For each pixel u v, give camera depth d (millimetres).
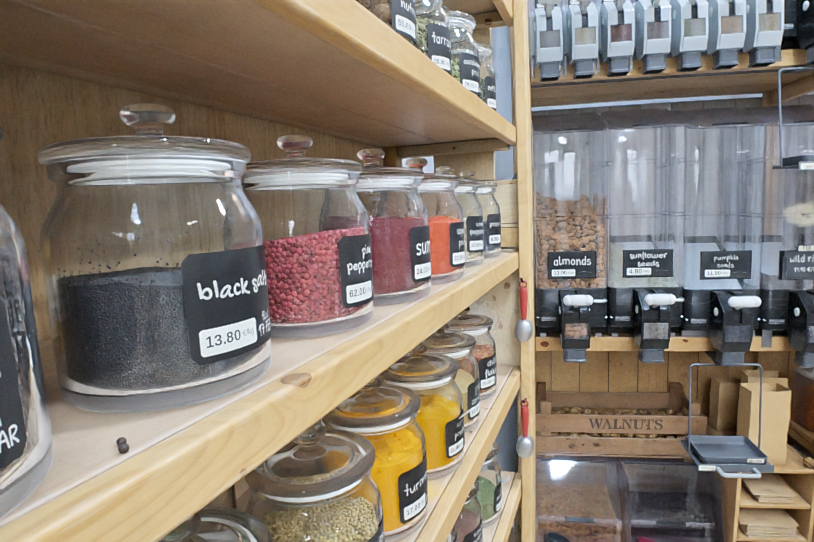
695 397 1873
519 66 1024
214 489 241
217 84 534
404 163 1365
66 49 395
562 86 1526
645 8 1228
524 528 1148
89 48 397
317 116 745
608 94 1662
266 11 348
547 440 1756
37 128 446
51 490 191
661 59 1252
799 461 1464
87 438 238
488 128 829
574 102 1780
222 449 247
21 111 433
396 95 631
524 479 1133
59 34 362
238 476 257
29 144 440
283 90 577
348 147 1004
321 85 563
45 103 452
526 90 1027
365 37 392
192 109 622
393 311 514
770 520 1478
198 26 367
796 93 1511
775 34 1181
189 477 226
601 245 1413
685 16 1212
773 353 1801
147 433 242
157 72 477
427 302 553
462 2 992
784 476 1575
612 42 1253
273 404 285
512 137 1007
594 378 1936
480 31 1087
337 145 963
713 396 1717
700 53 1235
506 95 2209
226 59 450
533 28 1369
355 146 1032
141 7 327
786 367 1798
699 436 1430
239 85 544
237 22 365
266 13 351
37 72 445
